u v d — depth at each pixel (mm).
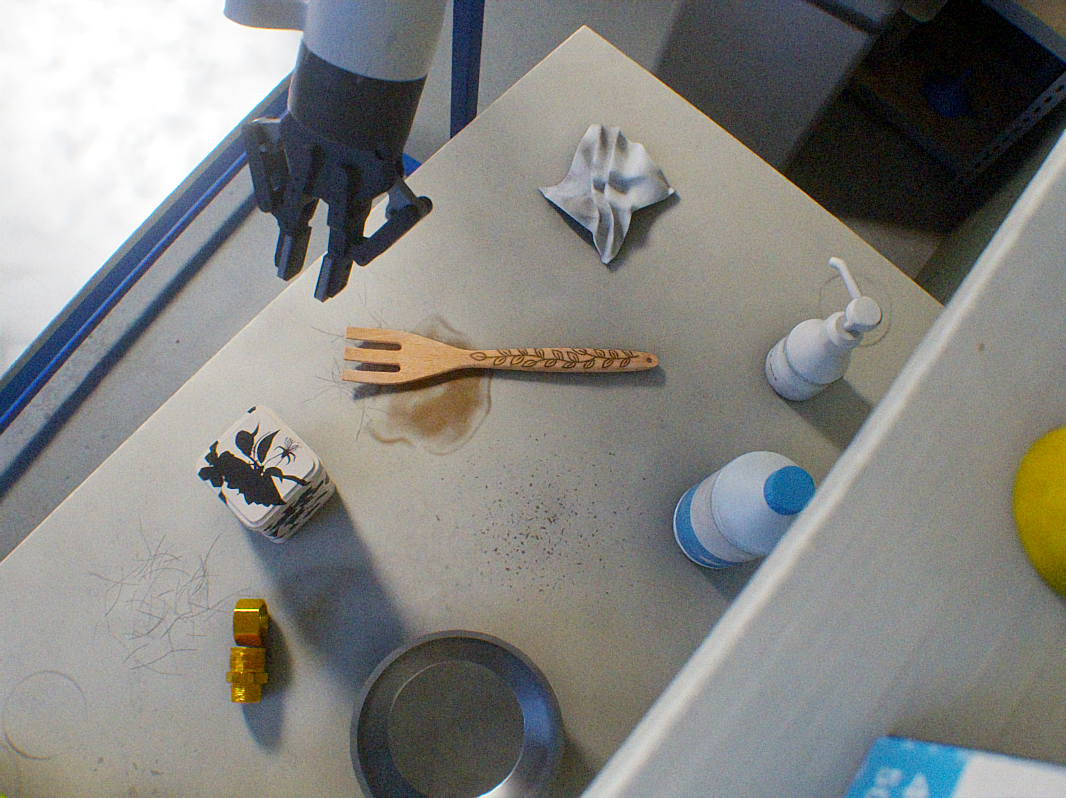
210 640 700
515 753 694
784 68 1561
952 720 238
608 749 706
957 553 255
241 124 848
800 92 1592
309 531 738
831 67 1499
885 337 859
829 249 885
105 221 797
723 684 235
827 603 246
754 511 620
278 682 695
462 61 1291
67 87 840
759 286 861
